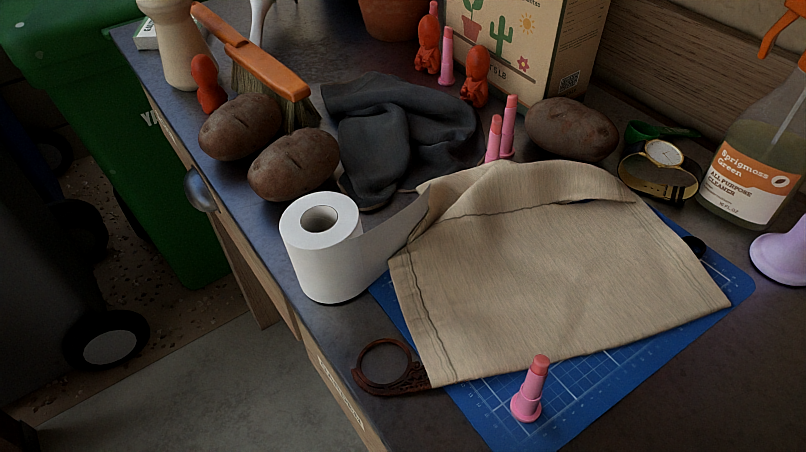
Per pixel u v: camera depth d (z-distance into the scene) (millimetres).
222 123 581
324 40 806
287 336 1460
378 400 417
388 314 467
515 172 524
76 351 1282
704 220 536
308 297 485
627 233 517
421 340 441
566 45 582
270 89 654
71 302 1239
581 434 395
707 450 384
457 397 413
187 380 1379
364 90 688
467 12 662
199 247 1432
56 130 1893
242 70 687
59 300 1212
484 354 427
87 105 1003
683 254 492
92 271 1603
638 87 693
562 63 598
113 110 1039
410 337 451
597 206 543
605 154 566
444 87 711
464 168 590
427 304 467
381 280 492
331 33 820
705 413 403
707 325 451
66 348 1271
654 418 401
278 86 619
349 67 752
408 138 593
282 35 820
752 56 559
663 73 654
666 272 484
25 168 1478
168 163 1196
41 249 1126
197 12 722
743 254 505
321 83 726
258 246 529
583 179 537
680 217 540
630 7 651
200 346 1446
